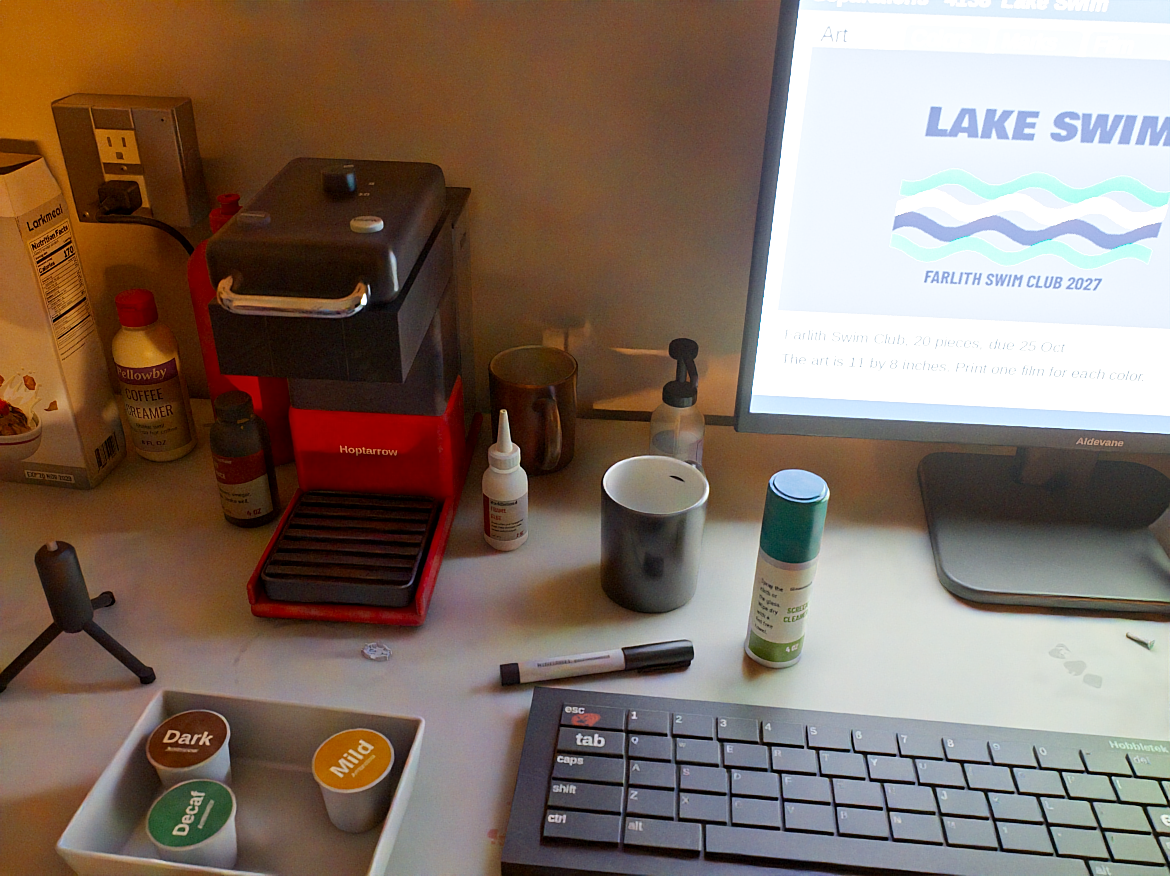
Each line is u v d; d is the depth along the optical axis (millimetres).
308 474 845
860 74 694
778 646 727
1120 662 753
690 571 774
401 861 597
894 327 789
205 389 1067
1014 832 598
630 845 586
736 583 818
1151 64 681
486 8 858
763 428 843
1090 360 794
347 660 734
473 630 764
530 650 748
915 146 717
